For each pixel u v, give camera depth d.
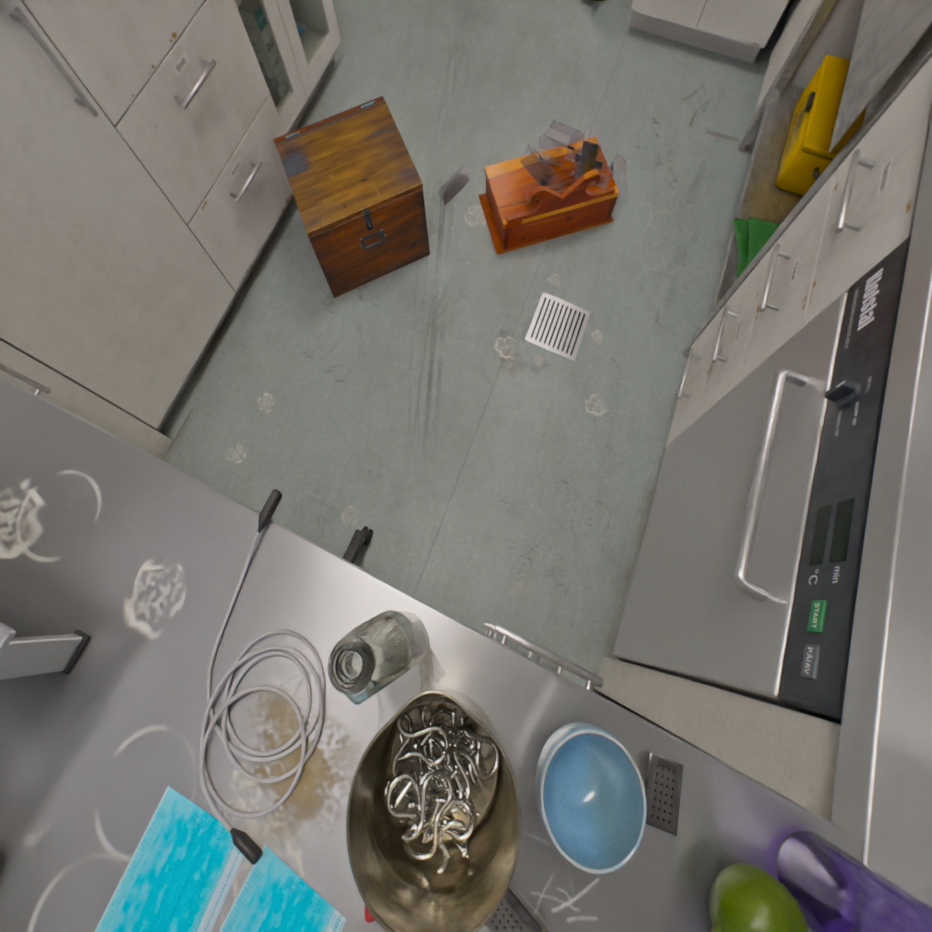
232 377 1.503
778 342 0.846
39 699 0.410
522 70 1.858
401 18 1.947
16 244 0.908
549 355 1.507
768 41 1.870
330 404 1.471
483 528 1.357
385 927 0.270
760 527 0.682
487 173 1.559
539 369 1.494
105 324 1.116
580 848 0.339
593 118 1.784
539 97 1.818
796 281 0.861
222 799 0.387
